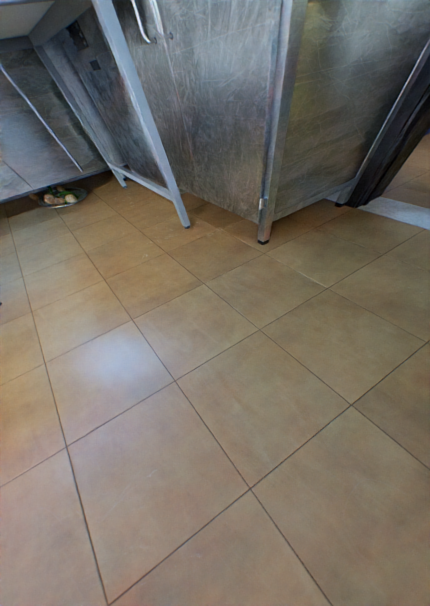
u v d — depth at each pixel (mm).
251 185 673
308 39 385
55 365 661
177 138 797
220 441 480
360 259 794
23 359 690
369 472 417
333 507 392
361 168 844
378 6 404
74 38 839
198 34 458
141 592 356
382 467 419
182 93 616
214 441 481
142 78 703
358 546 360
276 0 332
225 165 699
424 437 441
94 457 490
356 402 497
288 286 752
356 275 746
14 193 1341
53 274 973
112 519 419
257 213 754
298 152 595
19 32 795
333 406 497
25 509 445
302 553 362
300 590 338
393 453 431
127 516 419
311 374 549
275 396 526
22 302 873
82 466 482
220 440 481
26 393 613
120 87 855
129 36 613
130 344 677
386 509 383
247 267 842
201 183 900
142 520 412
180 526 401
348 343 591
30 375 649
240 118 529
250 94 466
